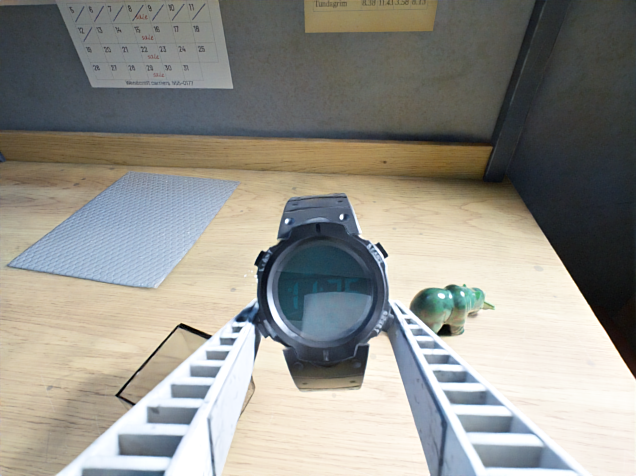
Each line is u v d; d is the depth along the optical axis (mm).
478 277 467
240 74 633
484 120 626
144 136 711
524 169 675
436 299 362
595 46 532
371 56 584
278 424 326
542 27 493
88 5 592
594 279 827
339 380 127
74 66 667
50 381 368
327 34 572
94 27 614
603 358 369
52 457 310
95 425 331
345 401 341
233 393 97
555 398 337
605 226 731
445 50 563
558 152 644
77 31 622
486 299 436
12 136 755
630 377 351
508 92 573
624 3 495
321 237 127
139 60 640
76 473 63
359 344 123
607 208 704
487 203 604
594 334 392
